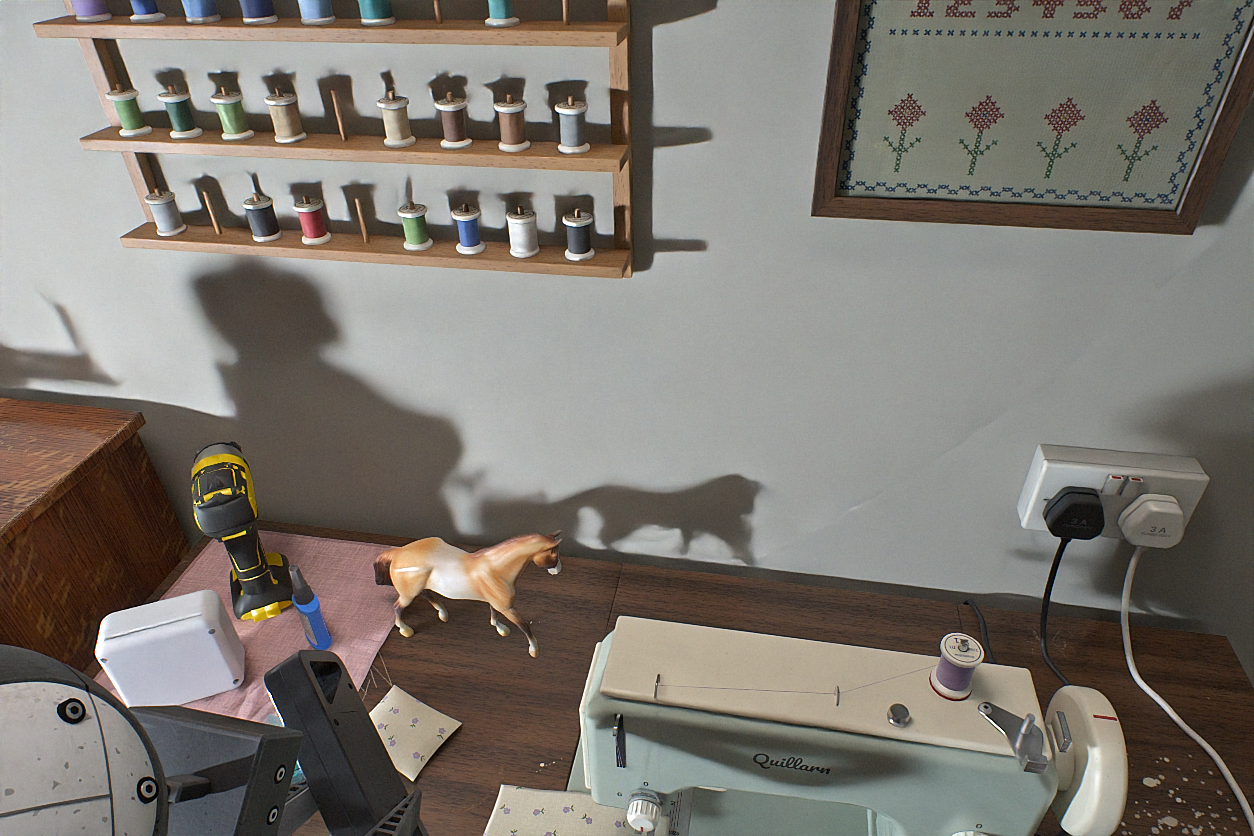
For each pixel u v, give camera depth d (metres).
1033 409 0.779
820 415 0.828
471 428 0.924
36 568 0.868
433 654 0.864
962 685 0.537
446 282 0.817
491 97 0.700
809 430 0.841
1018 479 0.829
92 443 0.917
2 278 0.922
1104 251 0.681
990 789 0.529
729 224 0.728
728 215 0.723
